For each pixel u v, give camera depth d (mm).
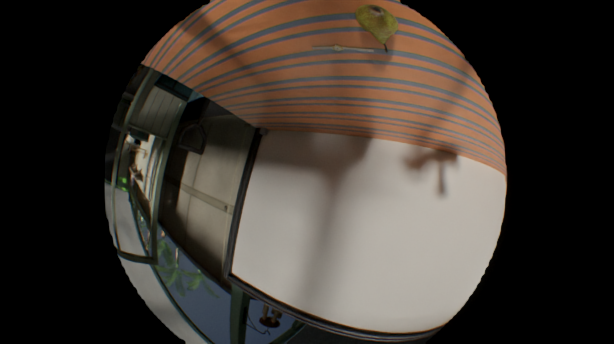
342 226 635
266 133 844
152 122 1125
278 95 508
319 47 275
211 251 1242
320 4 161
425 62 209
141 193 1620
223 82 462
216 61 350
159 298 1148
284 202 749
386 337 420
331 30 223
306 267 657
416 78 267
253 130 1255
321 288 615
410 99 345
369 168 633
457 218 454
